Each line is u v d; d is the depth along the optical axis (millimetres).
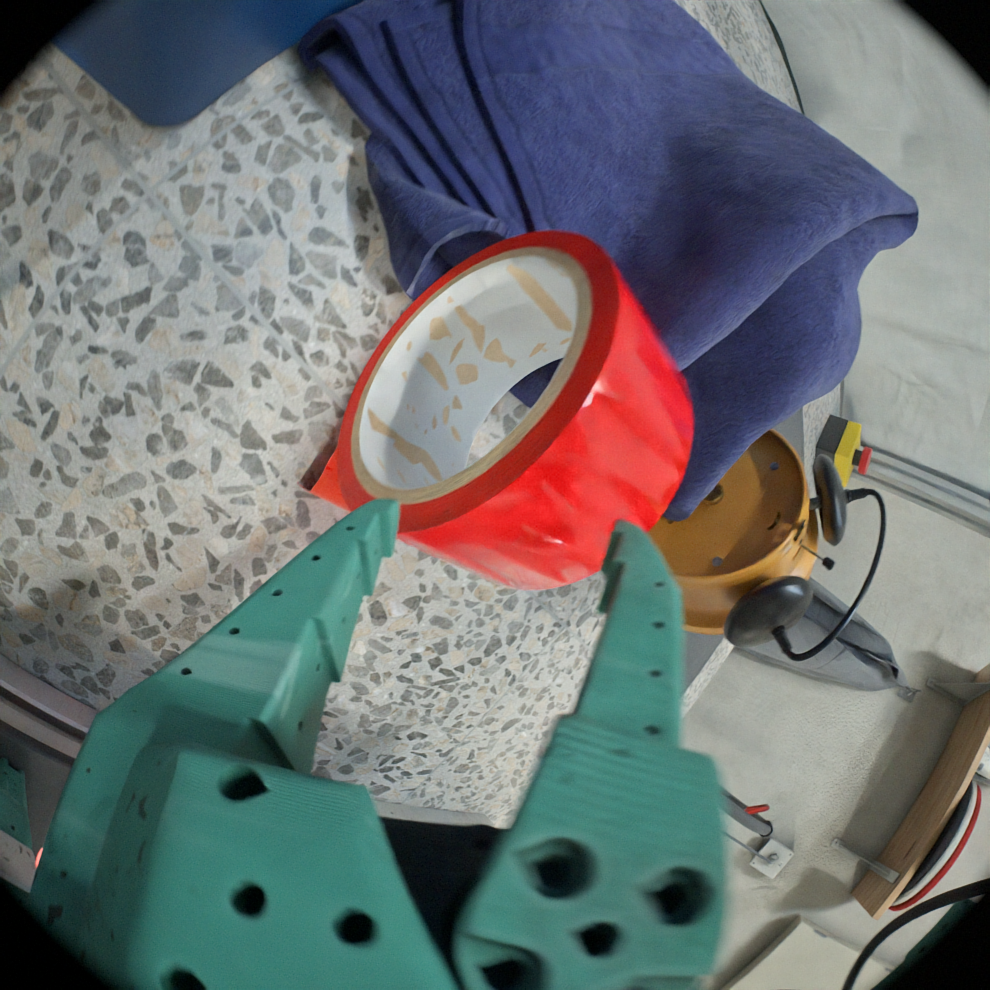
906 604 951
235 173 110
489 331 166
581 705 55
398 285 160
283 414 151
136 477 124
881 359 485
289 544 168
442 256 160
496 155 137
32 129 55
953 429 454
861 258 136
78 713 116
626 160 158
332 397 160
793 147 135
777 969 507
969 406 400
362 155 132
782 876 728
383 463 144
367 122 117
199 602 151
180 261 111
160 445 127
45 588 108
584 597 301
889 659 838
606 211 161
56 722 104
